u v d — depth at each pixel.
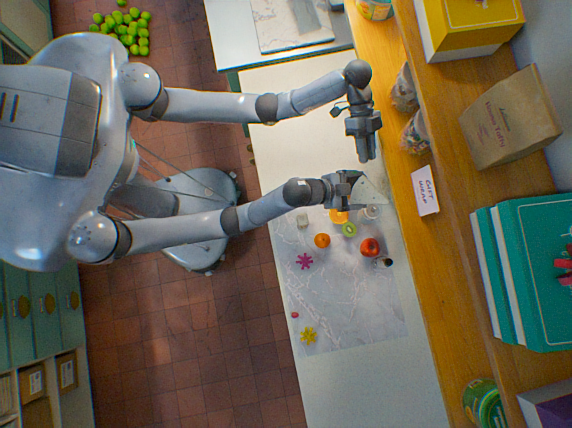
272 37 1.532
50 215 0.945
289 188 0.959
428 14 0.718
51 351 1.831
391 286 1.397
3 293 1.618
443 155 0.730
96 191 0.978
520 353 0.672
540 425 0.612
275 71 1.539
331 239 1.428
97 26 2.543
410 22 0.775
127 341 2.260
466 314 0.992
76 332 2.066
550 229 0.581
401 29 0.781
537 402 0.617
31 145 0.752
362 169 1.468
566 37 0.631
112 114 0.989
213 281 2.304
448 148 0.732
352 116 1.022
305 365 1.361
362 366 1.357
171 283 2.307
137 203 1.591
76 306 2.083
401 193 1.045
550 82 0.684
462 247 0.707
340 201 1.033
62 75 0.792
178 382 2.218
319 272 1.410
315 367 1.360
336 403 1.340
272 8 1.552
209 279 2.306
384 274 1.404
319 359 1.364
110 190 1.019
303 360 1.364
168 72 2.522
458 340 0.982
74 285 2.137
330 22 1.537
